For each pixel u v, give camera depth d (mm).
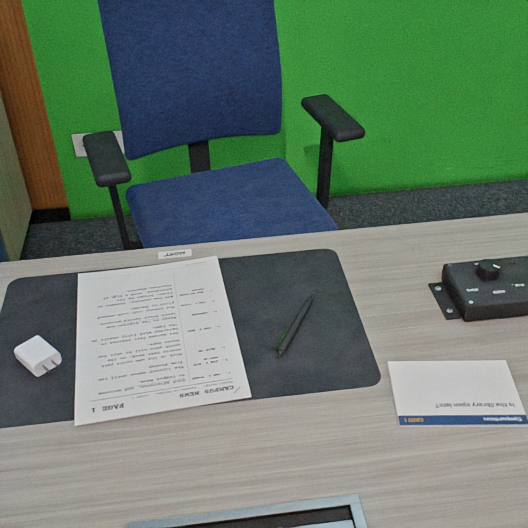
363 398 848
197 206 1818
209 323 961
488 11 2336
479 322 951
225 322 961
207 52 1801
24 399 862
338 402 844
